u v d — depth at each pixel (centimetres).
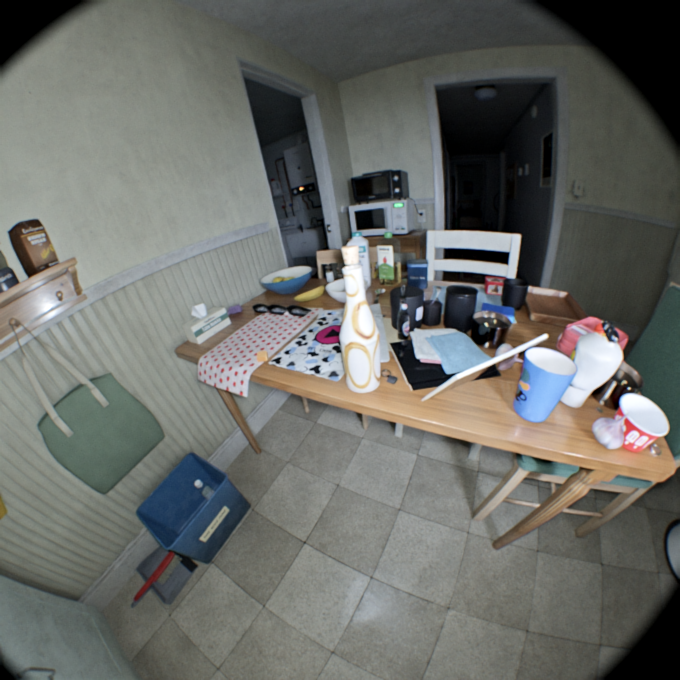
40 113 28.7
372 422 132.7
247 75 86.0
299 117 205.0
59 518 54.6
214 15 49.3
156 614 63.8
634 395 23.0
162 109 57.5
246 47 69.9
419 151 150.4
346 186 183.2
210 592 72.6
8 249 36.5
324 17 62.0
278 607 66.8
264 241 120.7
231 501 91.1
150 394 84.6
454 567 65.9
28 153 31.6
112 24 27.3
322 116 134.8
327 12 58.3
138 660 47.1
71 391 56.7
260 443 135.7
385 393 47.3
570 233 121.8
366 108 145.1
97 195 52.9
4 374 41.2
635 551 38.1
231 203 97.6
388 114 141.3
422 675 39.9
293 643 55.6
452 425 37.4
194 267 90.8
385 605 61.8
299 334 75.6
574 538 55.3
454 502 86.2
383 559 75.5
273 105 164.9
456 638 46.4
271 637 57.8
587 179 92.4
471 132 274.1
